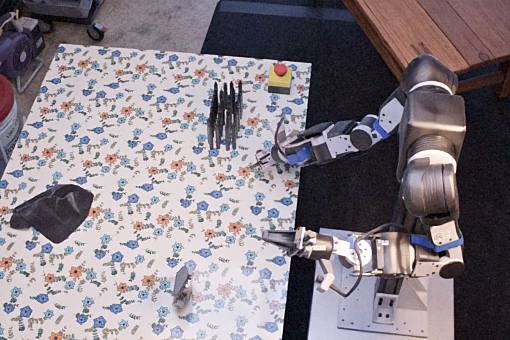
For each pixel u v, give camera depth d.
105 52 2.413
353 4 3.307
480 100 3.250
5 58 3.136
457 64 2.812
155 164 2.105
